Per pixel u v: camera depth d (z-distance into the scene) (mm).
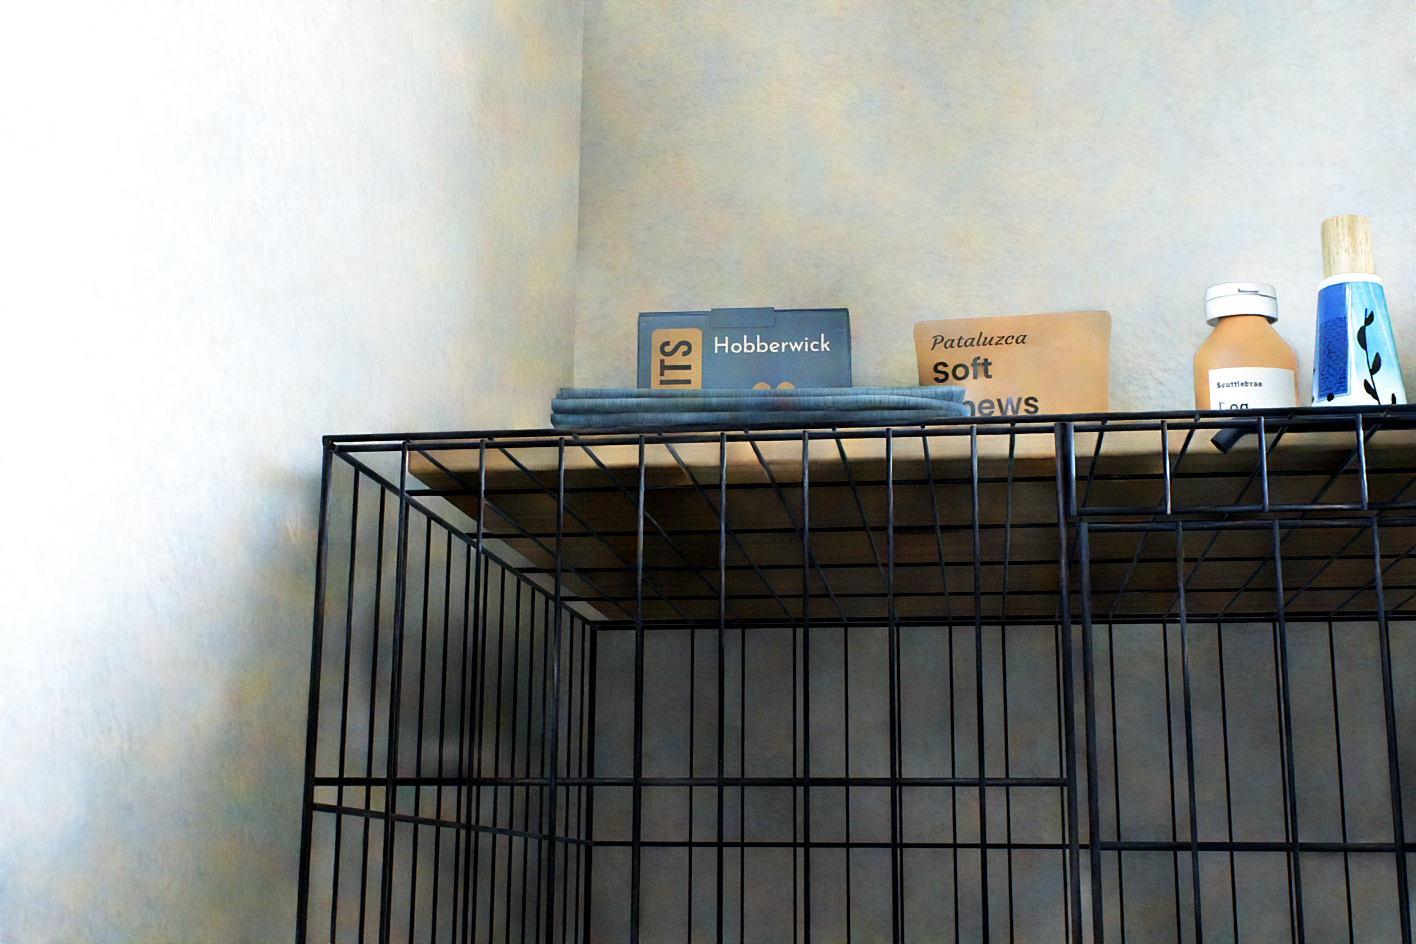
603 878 1367
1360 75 1416
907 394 929
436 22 1105
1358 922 1280
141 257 705
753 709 1378
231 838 775
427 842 1046
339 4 935
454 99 1140
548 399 1370
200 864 744
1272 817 1305
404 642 1014
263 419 822
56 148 641
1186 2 1451
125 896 679
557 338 1405
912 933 1325
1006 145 1447
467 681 1136
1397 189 1392
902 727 1358
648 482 907
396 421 1010
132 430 694
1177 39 1445
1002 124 1451
